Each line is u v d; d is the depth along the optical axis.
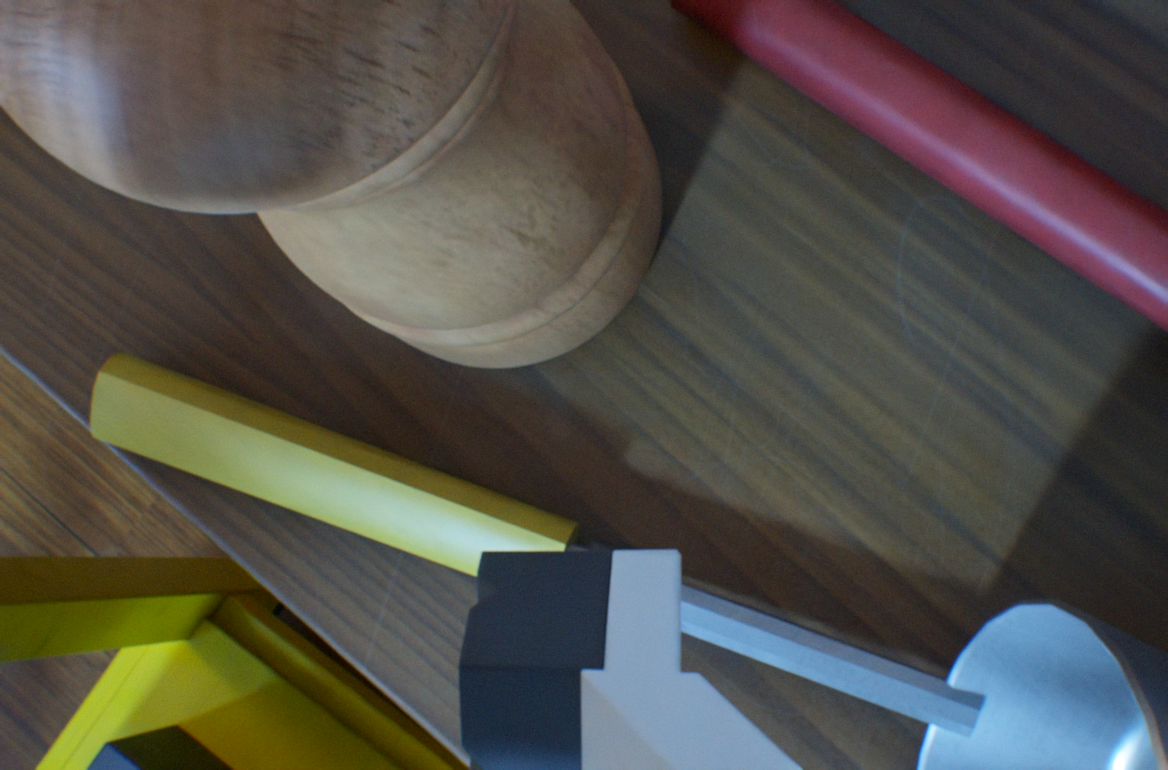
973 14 0.290
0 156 0.313
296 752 1.005
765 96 0.293
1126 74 0.285
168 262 0.306
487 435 0.294
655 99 0.296
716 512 0.287
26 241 0.310
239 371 0.302
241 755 1.010
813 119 0.292
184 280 0.305
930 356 0.284
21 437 1.211
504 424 0.294
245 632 1.030
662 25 0.297
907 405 0.284
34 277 0.309
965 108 0.269
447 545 0.282
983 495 0.281
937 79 0.271
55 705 1.186
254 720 1.011
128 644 0.933
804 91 0.282
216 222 0.305
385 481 0.281
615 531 0.289
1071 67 0.286
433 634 0.291
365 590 0.294
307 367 0.300
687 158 0.294
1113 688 0.259
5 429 1.214
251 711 1.012
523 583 0.116
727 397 0.289
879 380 0.285
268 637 1.028
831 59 0.274
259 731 1.010
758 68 0.294
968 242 0.286
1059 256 0.269
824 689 0.281
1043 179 0.264
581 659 0.108
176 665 1.022
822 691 0.281
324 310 0.301
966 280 0.285
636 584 0.116
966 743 0.272
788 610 0.283
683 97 0.295
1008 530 0.279
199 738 1.015
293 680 1.023
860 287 0.287
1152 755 0.263
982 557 0.280
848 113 0.277
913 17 0.291
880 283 0.287
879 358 0.286
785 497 0.285
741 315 0.290
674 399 0.290
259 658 1.017
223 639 1.019
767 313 0.289
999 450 0.281
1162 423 0.278
